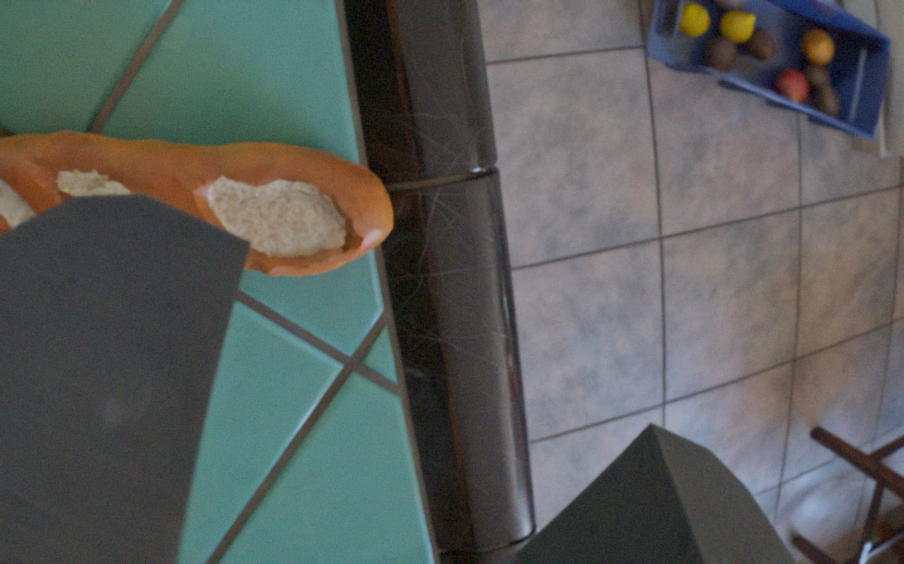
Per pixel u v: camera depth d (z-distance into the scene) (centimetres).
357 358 24.0
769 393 147.7
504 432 25.2
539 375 132.0
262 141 21.1
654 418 141.4
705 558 5.9
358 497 25.4
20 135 17.9
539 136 118.9
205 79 20.1
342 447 24.7
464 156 22.0
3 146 17.2
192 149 19.2
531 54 114.5
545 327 129.3
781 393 148.8
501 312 24.0
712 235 132.1
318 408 24.2
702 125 125.1
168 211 5.6
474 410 24.7
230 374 23.0
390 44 20.7
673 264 131.8
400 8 20.3
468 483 25.5
